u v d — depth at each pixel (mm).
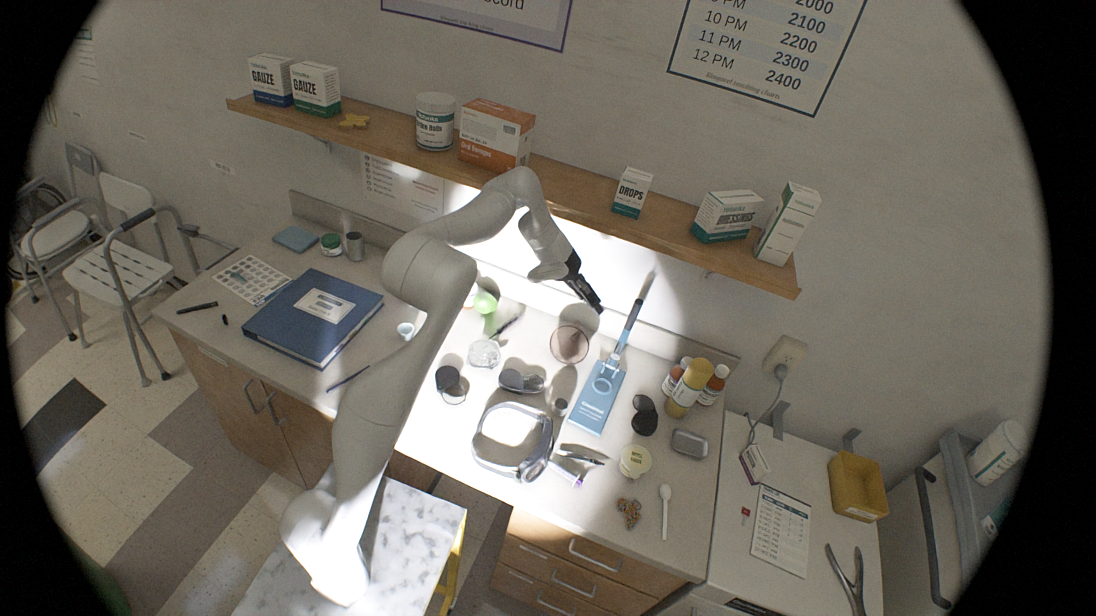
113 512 1537
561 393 1237
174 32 1368
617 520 998
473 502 1867
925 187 870
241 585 1477
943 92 757
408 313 1370
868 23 751
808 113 886
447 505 982
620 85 1000
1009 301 911
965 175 821
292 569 830
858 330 1119
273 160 1551
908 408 1189
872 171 899
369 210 1520
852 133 874
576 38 974
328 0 1121
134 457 1722
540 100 1088
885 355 1128
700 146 1013
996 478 985
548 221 852
